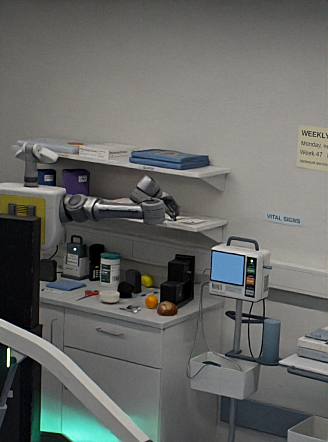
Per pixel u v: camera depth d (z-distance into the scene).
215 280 5.133
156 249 5.788
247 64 5.445
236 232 5.622
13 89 6.139
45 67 6.014
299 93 5.340
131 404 5.386
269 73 5.397
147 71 5.718
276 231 5.515
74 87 5.946
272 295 5.583
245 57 5.444
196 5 5.525
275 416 5.657
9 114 6.179
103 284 5.806
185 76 5.618
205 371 5.106
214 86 5.549
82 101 5.936
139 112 5.779
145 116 5.766
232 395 5.073
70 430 5.590
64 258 5.935
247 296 5.082
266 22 5.362
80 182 5.789
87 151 5.611
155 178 5.797
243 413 5.744
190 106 5.632
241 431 5.796
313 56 5.276
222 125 5.563
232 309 5.705
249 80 5.453
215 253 5.111
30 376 4.949
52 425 5.640
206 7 5.500
